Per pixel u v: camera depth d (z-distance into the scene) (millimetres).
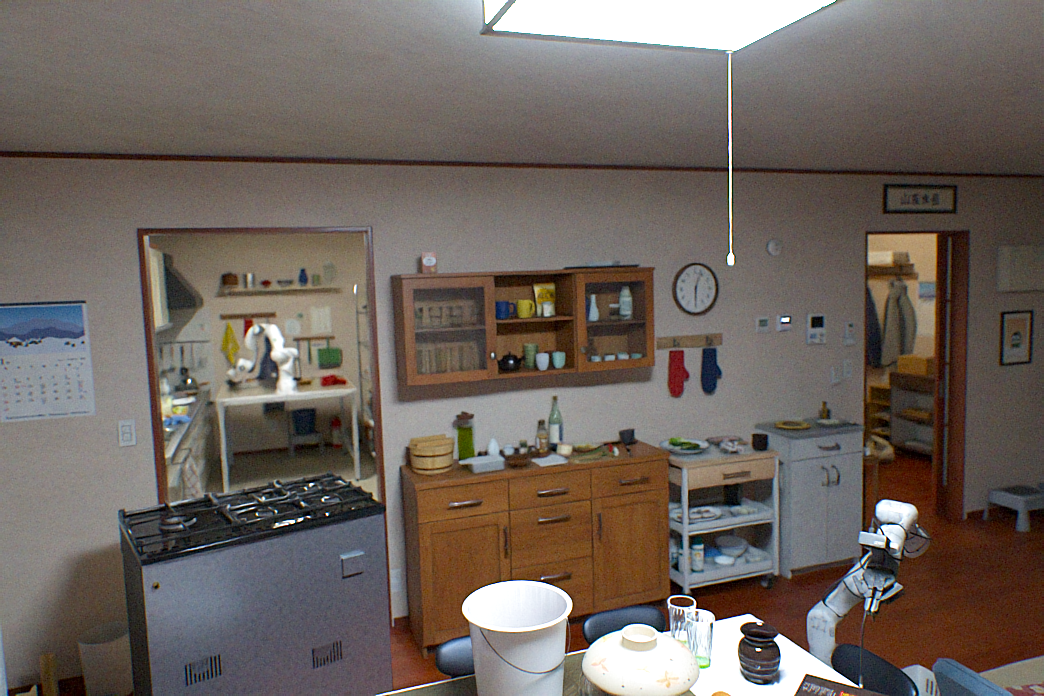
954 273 5018
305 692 2817
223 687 2635
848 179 4541
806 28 1848
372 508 2914
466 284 3480
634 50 1981
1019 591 3950
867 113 2887
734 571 3962
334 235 7916
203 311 7533
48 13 1584
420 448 3500
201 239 7480
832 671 1960
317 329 7930
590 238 3988
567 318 3691
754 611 3820
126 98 2297
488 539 3496
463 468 3598
